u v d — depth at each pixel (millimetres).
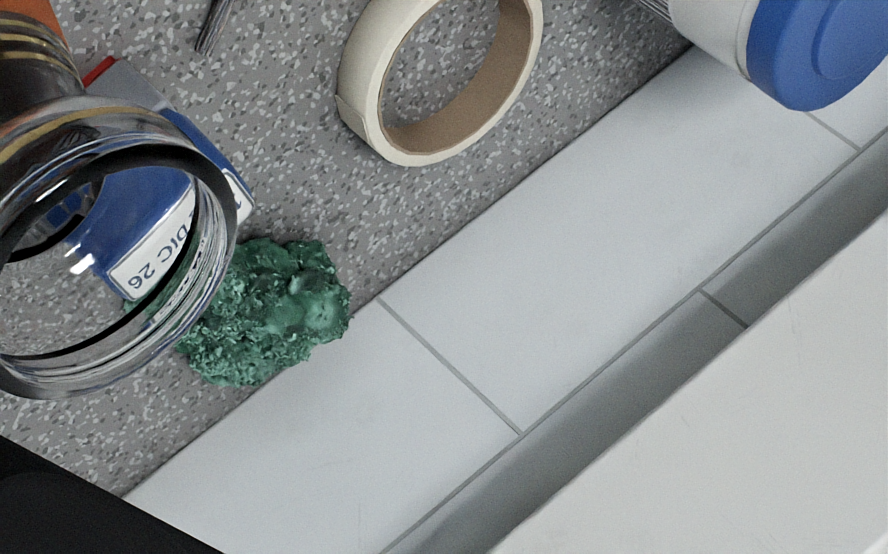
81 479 116
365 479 712
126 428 704
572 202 773
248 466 725
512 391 723
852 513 618
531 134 770
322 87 660
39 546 100
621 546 626
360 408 732
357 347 750
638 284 742
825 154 764
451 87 713
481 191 771
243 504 715
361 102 655
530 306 746
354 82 654
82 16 563
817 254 735
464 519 693
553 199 776
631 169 778
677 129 786
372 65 645
